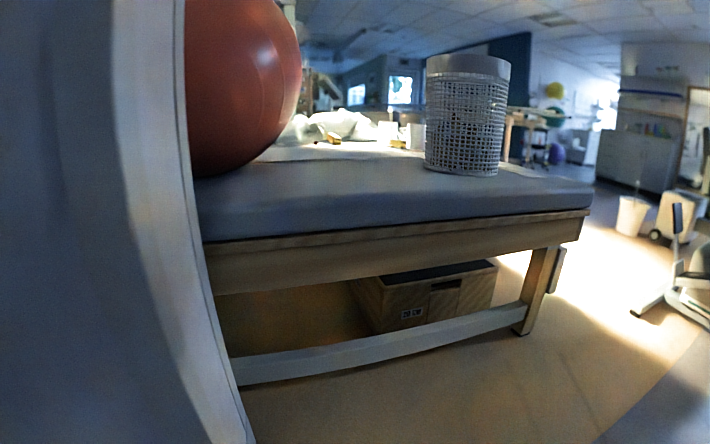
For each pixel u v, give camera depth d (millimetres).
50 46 117
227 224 432
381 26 5171
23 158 134
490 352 842
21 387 178
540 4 3121
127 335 198
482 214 575
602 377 688
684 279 763
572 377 710
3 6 90
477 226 583
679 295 920
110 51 133
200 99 423
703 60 2337
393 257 556
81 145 146
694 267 812
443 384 736
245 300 1086
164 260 242
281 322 977
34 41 111
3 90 112
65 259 167
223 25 395
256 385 719
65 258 166
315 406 670
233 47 414
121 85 153
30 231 150
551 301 1084
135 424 232
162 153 251
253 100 480
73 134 142
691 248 1586
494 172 708
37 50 114
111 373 207
